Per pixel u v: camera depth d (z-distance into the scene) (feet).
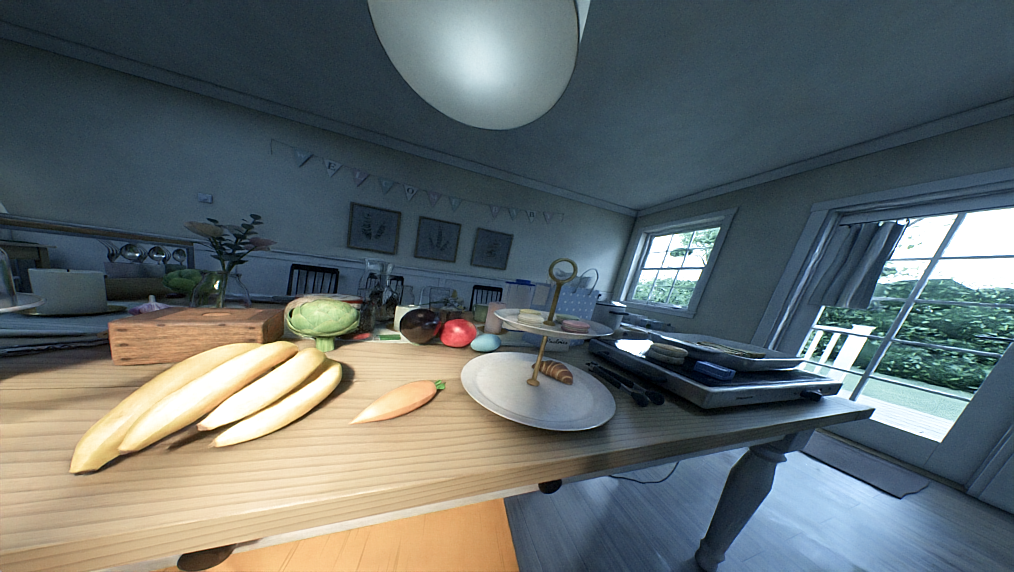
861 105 3.896
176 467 0.564
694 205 7.858
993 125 3.646
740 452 3.746
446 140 6.456
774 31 3.032
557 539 2.105
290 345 0.937
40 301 0.839
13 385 0.771
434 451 0.717
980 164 3.693
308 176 6.476
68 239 5.451
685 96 4.146
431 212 7.655
